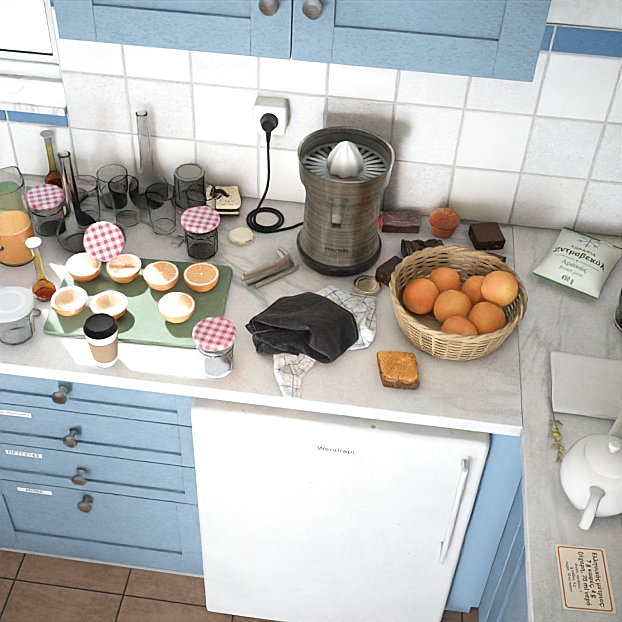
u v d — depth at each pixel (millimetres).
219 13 1595
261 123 2036
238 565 2235
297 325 1854
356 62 1615
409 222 2165
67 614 2448
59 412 2006
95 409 1981
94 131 2188
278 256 2109
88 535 2356
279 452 1906
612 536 1605
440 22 1552
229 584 2304
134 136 2181
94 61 2056
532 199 2150
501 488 1978
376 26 1572
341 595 2267
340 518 2040
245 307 1987
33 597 2480
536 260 2122
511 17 1521
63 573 2532
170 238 2145
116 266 2003
